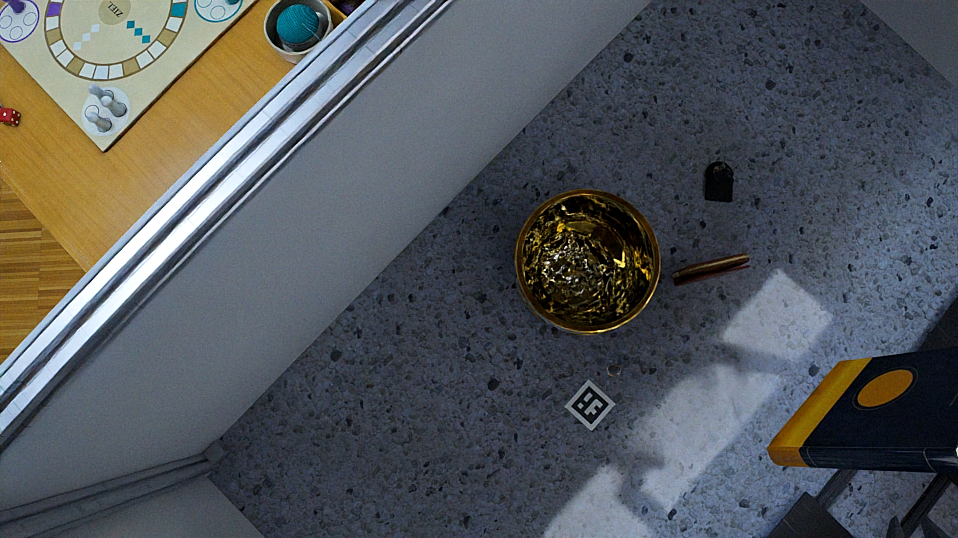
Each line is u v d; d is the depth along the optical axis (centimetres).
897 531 56.2
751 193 115.3
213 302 63.9
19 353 42.5
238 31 131.3
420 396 110.3
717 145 116.6
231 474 108.4
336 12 131.8
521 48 81.1
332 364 111.1
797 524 104.5
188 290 57.2
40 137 128.2
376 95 58.4
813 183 115.6
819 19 120.3
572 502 107.7
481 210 114.9
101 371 54.7
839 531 104.2
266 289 73.5
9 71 130.4
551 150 116.4
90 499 72.4
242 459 108.8
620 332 111.8
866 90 118.2
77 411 56.5
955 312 109.5
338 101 47.0
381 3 46.1
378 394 110.4
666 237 114.2
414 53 58.0
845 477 106.4
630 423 109.6
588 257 112.7
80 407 56.4
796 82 118.4
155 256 43.5
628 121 117.2
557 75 107.0
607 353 111.3
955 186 115.6
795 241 114.0
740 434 109.2
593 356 111.2
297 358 111.2
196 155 127.4
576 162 116.1
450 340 111.7
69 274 198.8
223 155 44.5
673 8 120.5
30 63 129.3
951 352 63.4
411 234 110.1
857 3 120.9
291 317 90.0
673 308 112.4
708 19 120.2
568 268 112.3
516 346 111.5
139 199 126.2
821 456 65.5
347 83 45.4
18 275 198.8
